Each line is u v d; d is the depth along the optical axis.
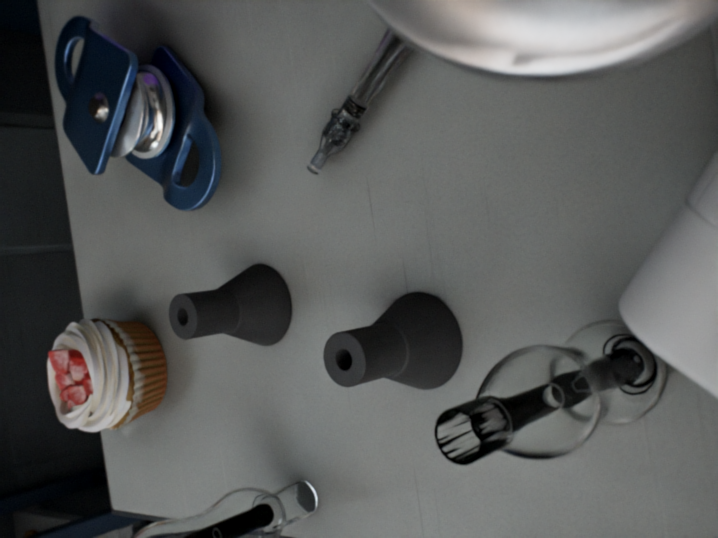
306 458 0.387
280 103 0.373
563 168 0.282
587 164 0.276
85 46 0.407
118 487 0.506
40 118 1.672
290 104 0.368
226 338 0.418
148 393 0.445
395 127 0.329
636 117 0.263
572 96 0.277
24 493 1.571
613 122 0.268
